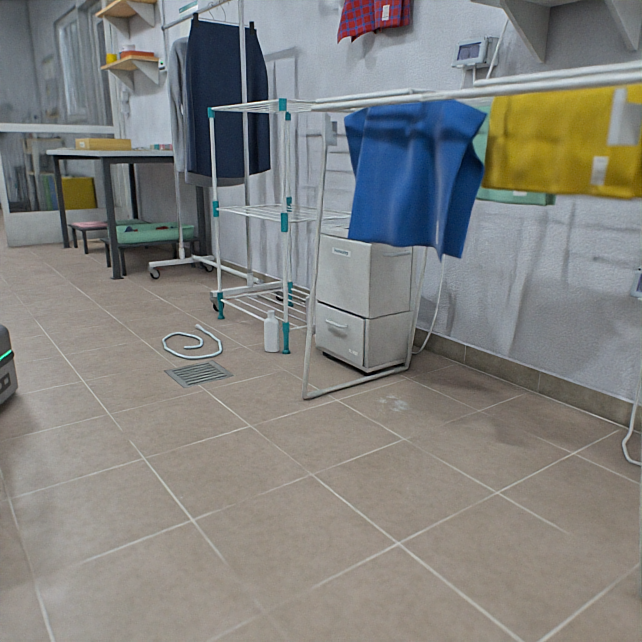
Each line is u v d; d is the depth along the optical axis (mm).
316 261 1683
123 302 3060
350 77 2462
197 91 2739
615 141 892
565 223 1760
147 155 3509
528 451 1564
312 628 984
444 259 2193
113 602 1038
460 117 1203
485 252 2028
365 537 1215
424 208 1354
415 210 1346
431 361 2225
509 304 1981
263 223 3288
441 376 2079
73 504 1324
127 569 1120
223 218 3703
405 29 2161
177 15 3760
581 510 1309
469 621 1000
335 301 2125
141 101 4562
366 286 1960
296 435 1647
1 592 1062
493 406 1838
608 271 1674
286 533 1227
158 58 4081
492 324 2056
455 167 1211
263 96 2915
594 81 901
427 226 1379
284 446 1586
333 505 1324
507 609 1026
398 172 1366
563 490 1386
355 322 2034
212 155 2549
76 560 1144
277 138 3016
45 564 1133
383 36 2261
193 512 1296
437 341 2283
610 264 1666
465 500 1344
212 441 1611
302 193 2910
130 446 1582
